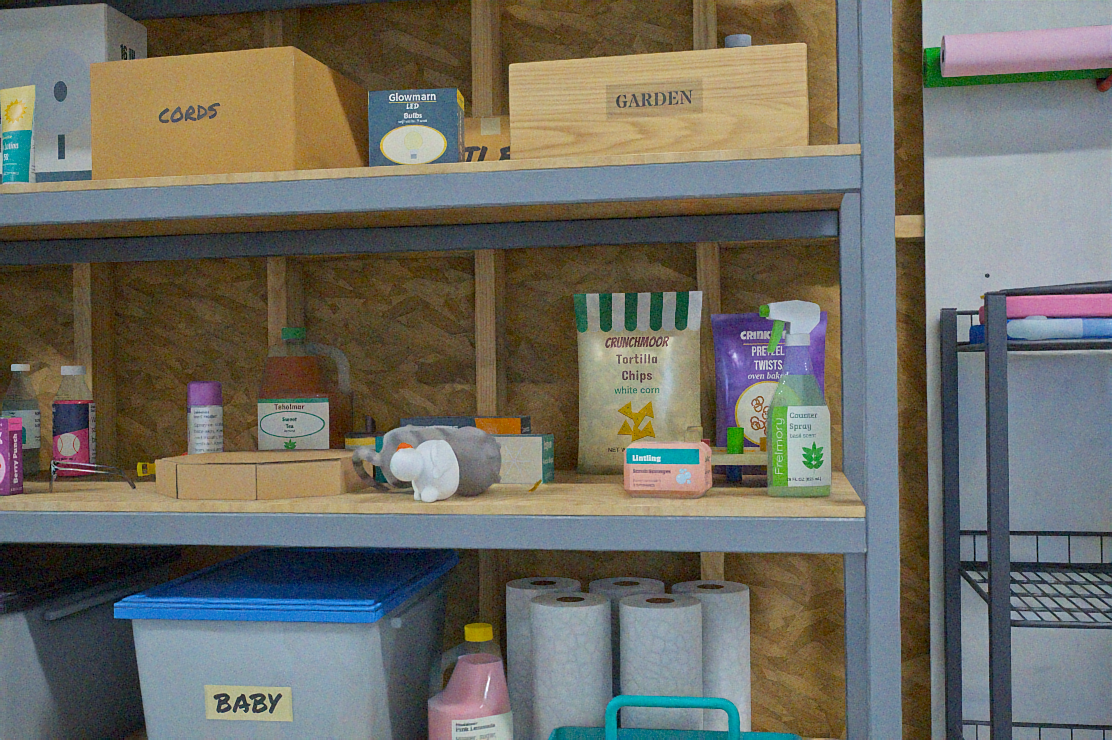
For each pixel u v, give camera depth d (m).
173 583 1.859
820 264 2.200
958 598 2.021
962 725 2.022
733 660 1.931
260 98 1.787
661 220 2.112
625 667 1.846
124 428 2.459
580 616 1.832
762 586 2.223
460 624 2.330
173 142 1.822
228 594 1.786
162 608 1.719
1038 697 2.038
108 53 2.078
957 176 2.058
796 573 2.211
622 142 1.625
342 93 1.948
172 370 2.438
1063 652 2.030
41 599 1.855
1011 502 2.044
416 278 2.342
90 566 2.071
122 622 2.105
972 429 2.055
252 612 1.697
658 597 1.900
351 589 1.813
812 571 2.206
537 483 1.843
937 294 2.065
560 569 2.293
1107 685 2.018
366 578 1.909
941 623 2.067
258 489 1.718
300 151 1.793
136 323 2.452
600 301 2.077
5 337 2.508
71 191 1.733
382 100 1.741
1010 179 2.042
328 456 1.817
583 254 2.281
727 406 2.016
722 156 1.563
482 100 2.224
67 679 1.953
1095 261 2.018
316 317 2.381
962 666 2.061
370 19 2.357
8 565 2.095
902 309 2.174
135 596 1.754
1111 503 2.015
